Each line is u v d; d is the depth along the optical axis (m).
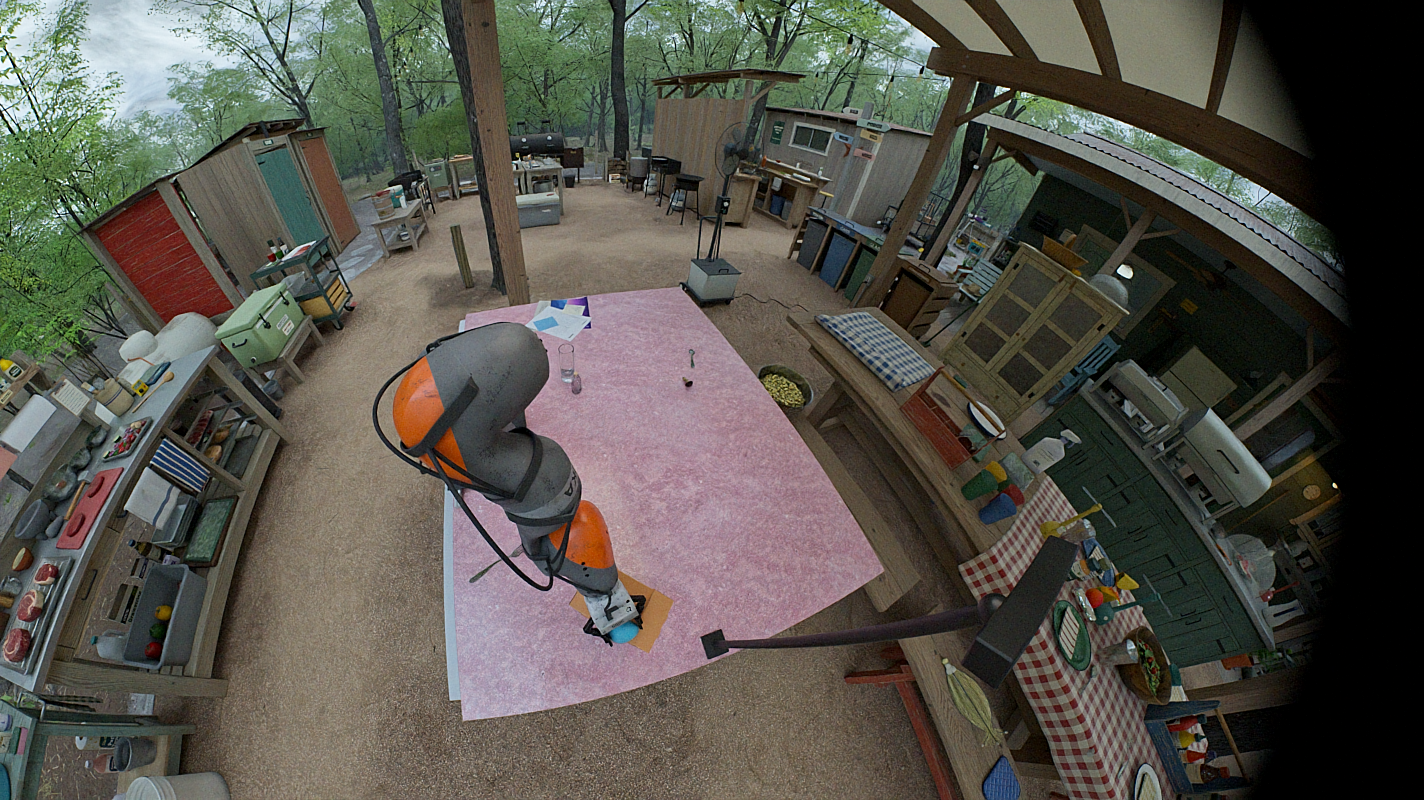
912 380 1.200
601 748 0.911
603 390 1.238
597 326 1.527
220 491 1.379
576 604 0.732
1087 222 1.557
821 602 0.688
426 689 1.036
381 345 2.640
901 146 4.516
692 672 1.094
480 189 2.410
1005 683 0.710
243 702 0.831
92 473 0.641
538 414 1.161
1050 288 1.130
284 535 1.446
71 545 0.440
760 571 0.767
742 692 1.016
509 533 0.866
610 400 1.202
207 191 2.314
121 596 0.718
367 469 1.778
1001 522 0.693
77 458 0.660
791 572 0.755
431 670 1.093
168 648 0.680
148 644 0.680
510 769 0.849
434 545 1.485
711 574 0.774
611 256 3.756
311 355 2.605
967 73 0.979
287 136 2.928
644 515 0.898
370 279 3.672
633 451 1.049
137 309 2.820
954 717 0.510
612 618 0.576
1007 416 1.621
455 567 0.795
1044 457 0.744
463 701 0.572
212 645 0.883
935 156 1.530
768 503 0.902
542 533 0.472
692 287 2.989
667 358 1.363
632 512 0.906
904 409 1.063
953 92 1.156
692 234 4.412
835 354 1.331
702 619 0.698
